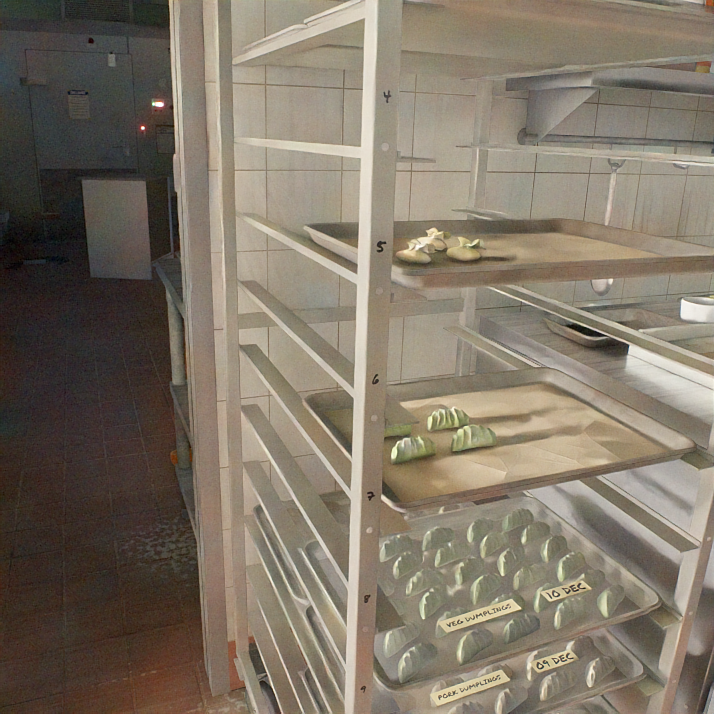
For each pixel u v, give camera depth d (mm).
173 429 3041
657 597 969
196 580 2033
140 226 5784
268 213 1306
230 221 1202
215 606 1535
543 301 1178
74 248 7357
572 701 941
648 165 1607
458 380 1093
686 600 949
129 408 3254
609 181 1579
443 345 1548
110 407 3257
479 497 769
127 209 5747
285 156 1284
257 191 1285
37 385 3498
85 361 3876
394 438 916
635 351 1277
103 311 4913
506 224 1035
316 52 936
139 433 2993
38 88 7145
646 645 1150
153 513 2378
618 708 1229
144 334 4407
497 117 1422
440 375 1570
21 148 7291
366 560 706
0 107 7097
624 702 1213
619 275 746
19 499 2438
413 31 713
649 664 1146
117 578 2028
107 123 7501
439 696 931
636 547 1153
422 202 1418
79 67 7227
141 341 4261
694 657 1053
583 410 1024
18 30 6937
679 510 1057
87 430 3005
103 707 1569
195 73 1178
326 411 1006
